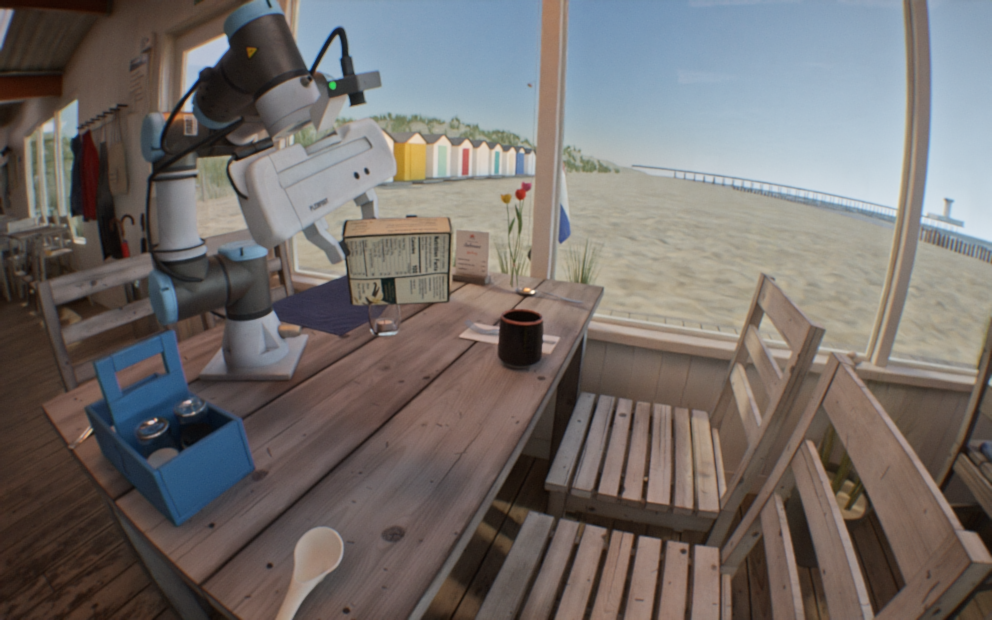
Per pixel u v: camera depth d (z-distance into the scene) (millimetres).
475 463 508
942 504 212
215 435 392
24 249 2753
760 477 1368
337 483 451
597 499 864
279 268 1533
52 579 680
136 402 378
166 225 512
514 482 1526
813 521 415
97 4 1854
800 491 483
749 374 1301
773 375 758
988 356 742
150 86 1950
